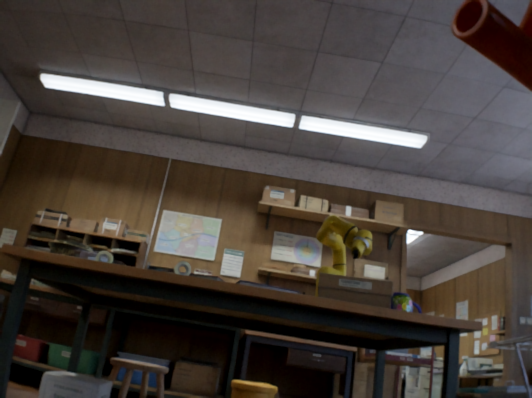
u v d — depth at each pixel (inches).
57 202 186.34
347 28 123.67
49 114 199.60
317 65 140.36
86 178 190.97
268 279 175.11
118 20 134.40
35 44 150.86
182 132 196.51
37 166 191.48
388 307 58.54
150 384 145.88
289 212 184.39
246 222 188.42
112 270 55.93
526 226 195.97
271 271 171.80
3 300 163.91
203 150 198.67
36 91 181.61
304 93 155.40
